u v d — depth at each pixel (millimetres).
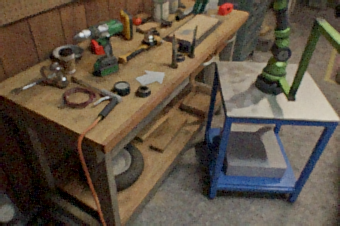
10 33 1162
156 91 1180
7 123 1299
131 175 1572
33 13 1192
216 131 2116
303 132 2365
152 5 1734
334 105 2681
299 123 1394
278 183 1757
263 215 1748
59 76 1144
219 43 1622
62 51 1205
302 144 2252
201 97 2297
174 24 1763
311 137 2320
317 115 1393
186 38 1549
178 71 1314
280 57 1423
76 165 1707
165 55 1435
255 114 1384
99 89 1147
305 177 1650
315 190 1907
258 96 1506
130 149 1722
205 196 1843
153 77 1261
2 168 1362
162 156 1786
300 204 1818
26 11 1161
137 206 1509
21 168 1467
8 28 1147
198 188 1890
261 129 1997
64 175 1646
